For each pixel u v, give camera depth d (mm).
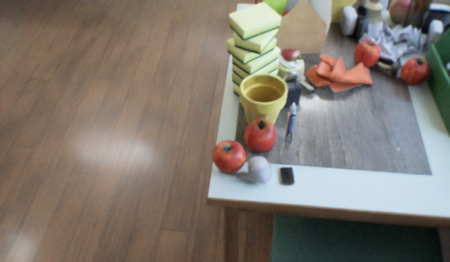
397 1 1266
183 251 1633
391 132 1002
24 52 2505
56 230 1702
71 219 1735
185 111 2151
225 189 902
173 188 1832
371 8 1265
